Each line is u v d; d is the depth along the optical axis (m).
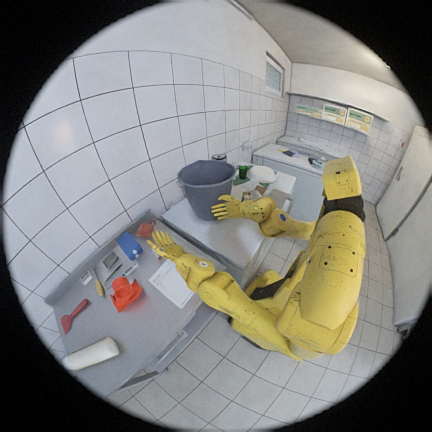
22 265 0.214
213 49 0.585
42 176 0.265
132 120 0.509
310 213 1.668
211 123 0.948
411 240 0.865
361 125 1.471
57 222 0.369
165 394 0.516
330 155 1.909
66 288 0.424
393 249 1.204
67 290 0.429
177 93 0.615
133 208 0.723
